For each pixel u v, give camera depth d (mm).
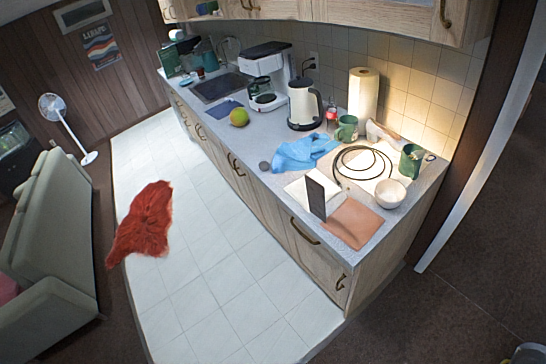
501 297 1160
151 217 1868
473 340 1020
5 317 668
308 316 1285
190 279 1496
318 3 598
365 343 1132
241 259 1606
